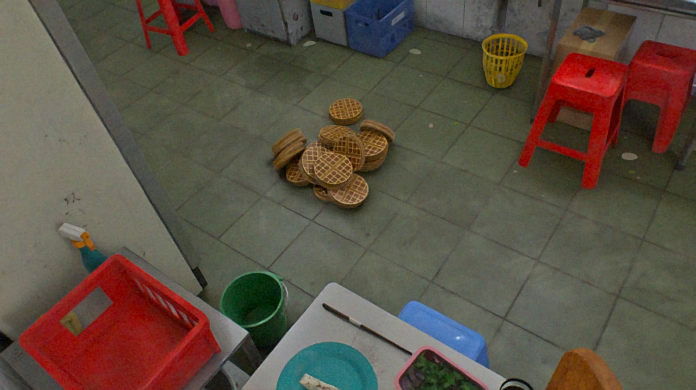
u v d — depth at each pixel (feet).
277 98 9.496
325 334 3.833
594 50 7.015
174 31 10.545
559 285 6.293
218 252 7.247
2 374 3.700
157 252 5.763
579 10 8.424
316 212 7.532
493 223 7.029
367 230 7.200
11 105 3.916
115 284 4.178
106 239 5.123
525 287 6.329
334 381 3.565
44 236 4.560
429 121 8.580
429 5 10.089
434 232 7.044
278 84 9.788
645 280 6.203
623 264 6.381
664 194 7.021
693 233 6.560
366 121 7.991
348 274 6.762
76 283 5.032
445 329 4.526
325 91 9.470
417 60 9.784
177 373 3.892
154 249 5.708
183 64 10.653
